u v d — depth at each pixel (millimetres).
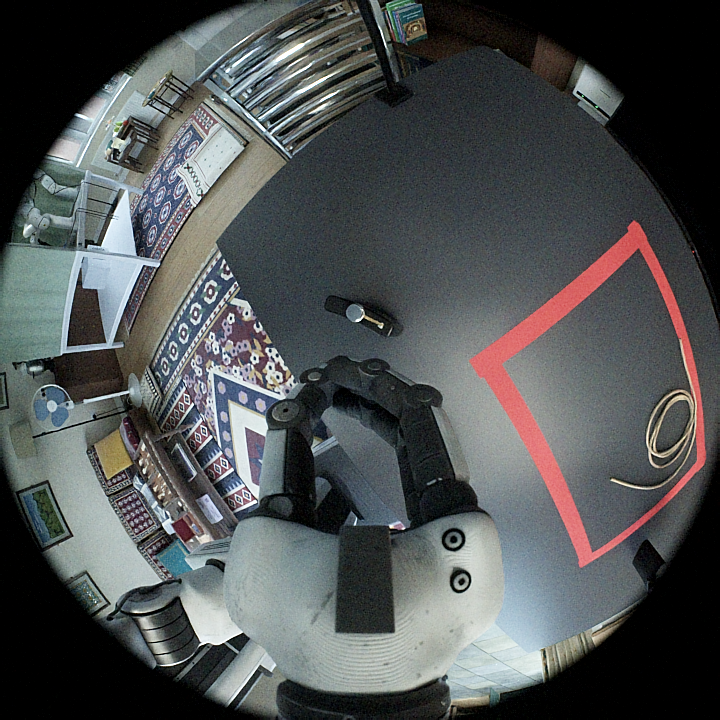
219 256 1393
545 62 236
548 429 319
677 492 199
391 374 153
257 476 1485
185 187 1488
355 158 365
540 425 323
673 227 178
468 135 299
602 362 279
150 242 1695
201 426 1608
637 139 210
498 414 344
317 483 939
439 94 295
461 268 340
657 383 236
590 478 293
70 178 900
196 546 1260
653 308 229
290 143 719
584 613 272
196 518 1159
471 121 291
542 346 313
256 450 1452
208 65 273
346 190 378
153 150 1729
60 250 747
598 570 273
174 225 1549
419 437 112
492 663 1085
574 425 303
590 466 293
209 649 231
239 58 406
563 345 301
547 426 319
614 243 245
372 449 415
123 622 98
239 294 1360
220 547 349
